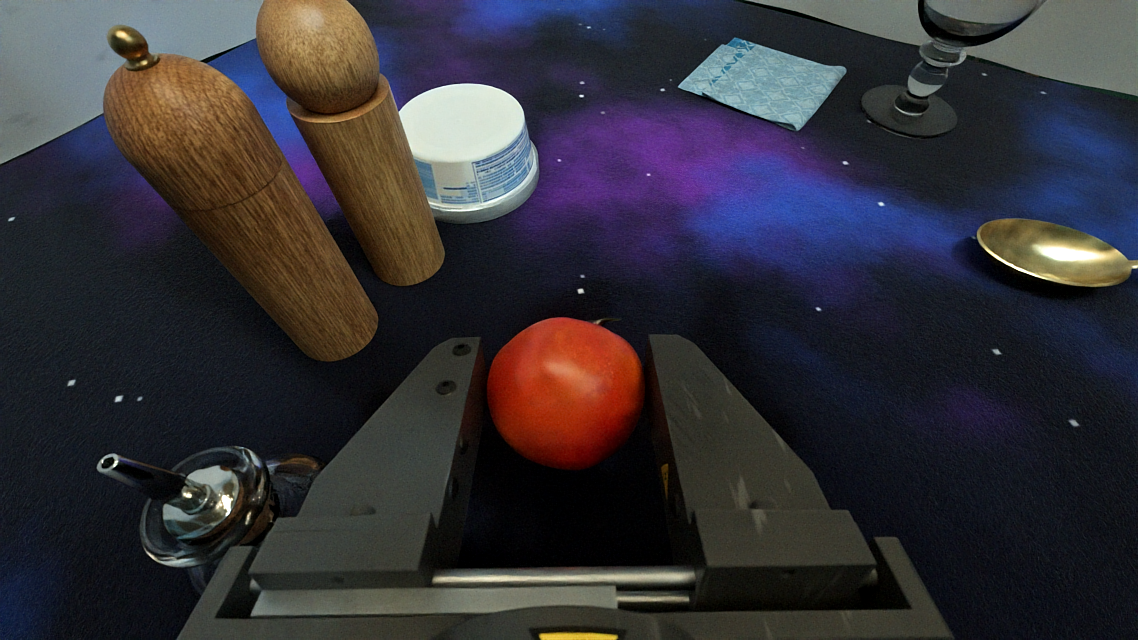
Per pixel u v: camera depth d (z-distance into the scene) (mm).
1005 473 241
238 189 184
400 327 294
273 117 417
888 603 103
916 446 250
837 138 392
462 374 153
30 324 299
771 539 101
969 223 337
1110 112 407
